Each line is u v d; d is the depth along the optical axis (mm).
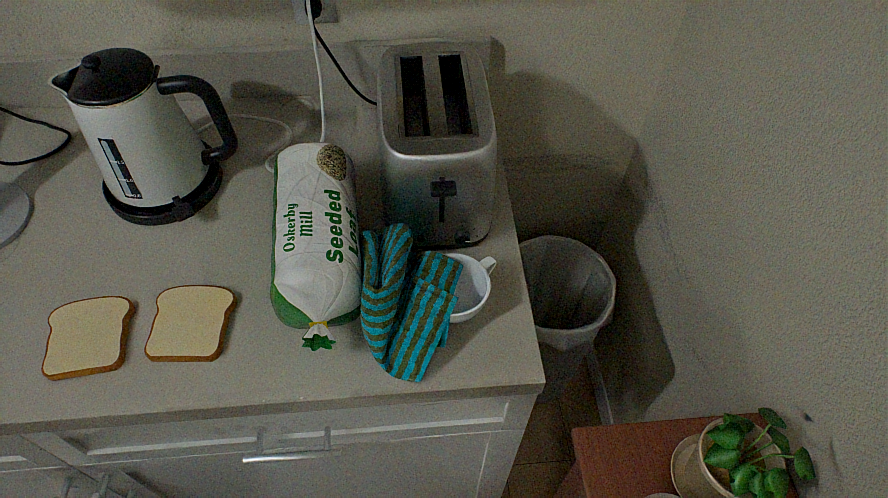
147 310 848
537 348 821
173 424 815
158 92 827
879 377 679
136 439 869
